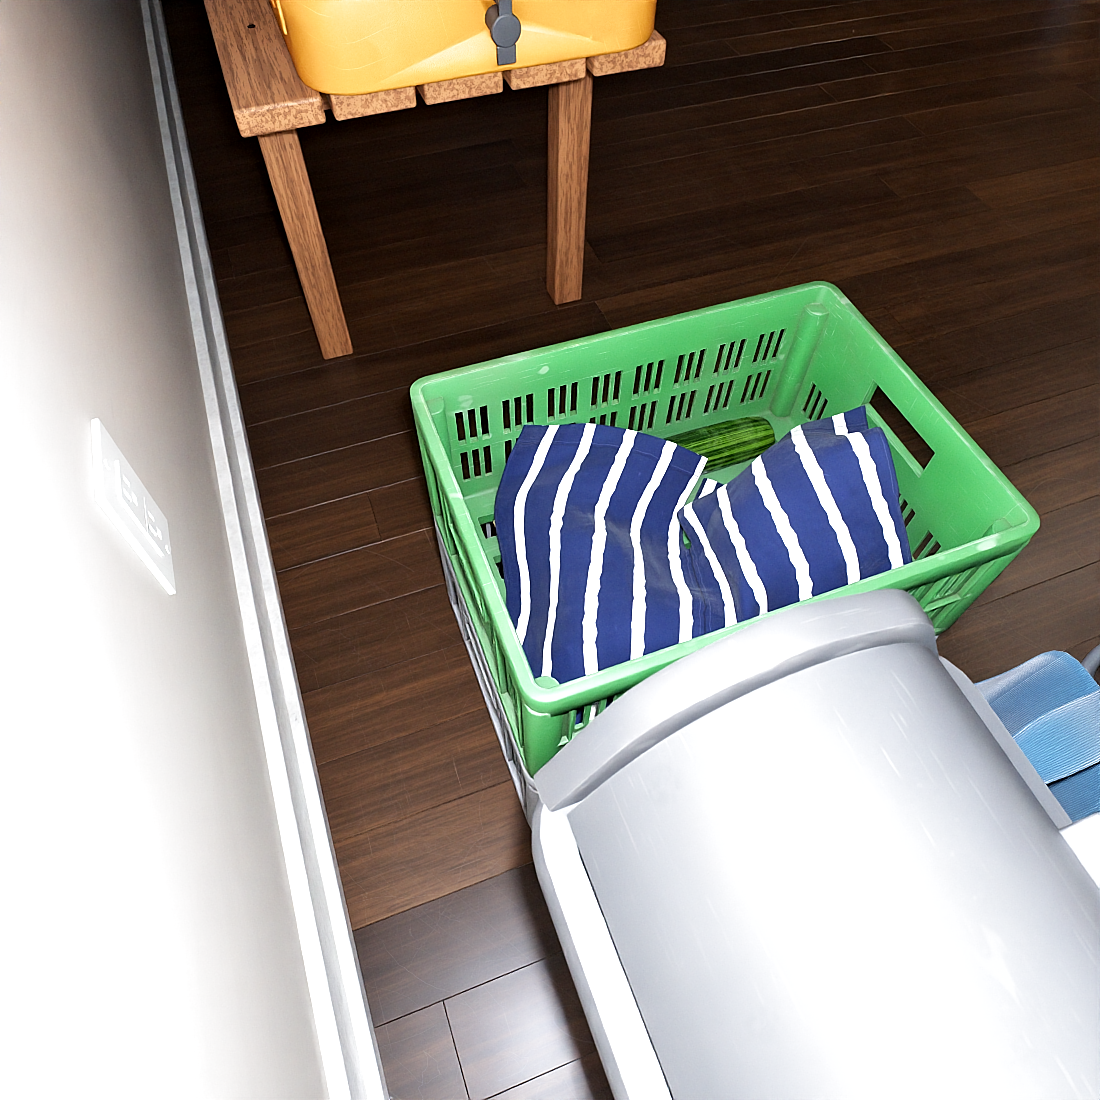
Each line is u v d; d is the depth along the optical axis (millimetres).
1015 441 1052
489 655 649
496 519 713
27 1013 247
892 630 340
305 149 1435
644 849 330
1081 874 303
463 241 1282
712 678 322
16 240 453
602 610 616
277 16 748
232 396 1043
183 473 714
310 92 702
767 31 1740
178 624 553
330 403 1072
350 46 661
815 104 1556
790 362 758
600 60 763
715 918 300
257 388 1087
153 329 770
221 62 736
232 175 1384
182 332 932
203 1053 370
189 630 577
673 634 611
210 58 1635
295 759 756
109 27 1056
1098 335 1178
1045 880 285
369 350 1133
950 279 1247
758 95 1573
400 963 691
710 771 316
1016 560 943
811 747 306
